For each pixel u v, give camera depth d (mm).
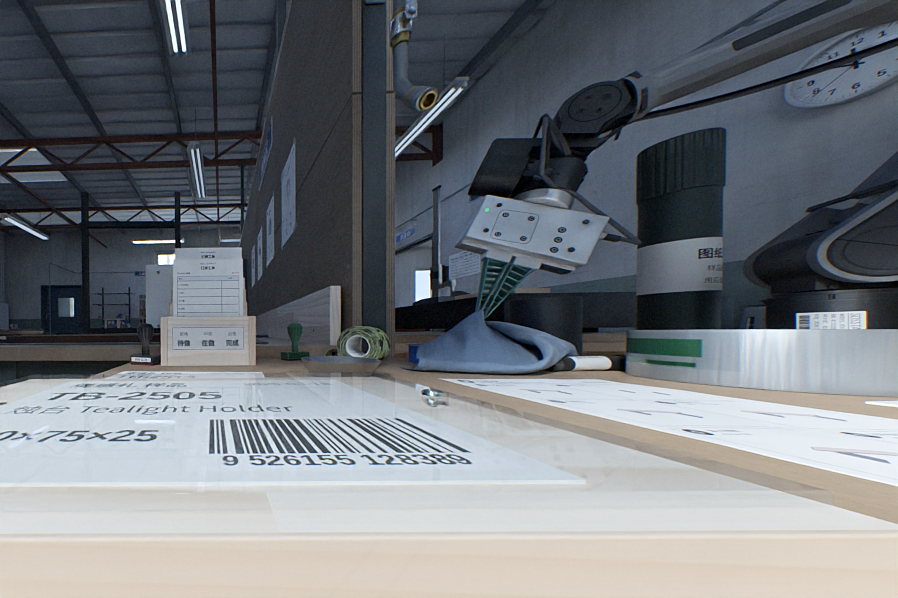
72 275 7722
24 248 7765
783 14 295
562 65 2315
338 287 558
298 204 894
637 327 419
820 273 282
